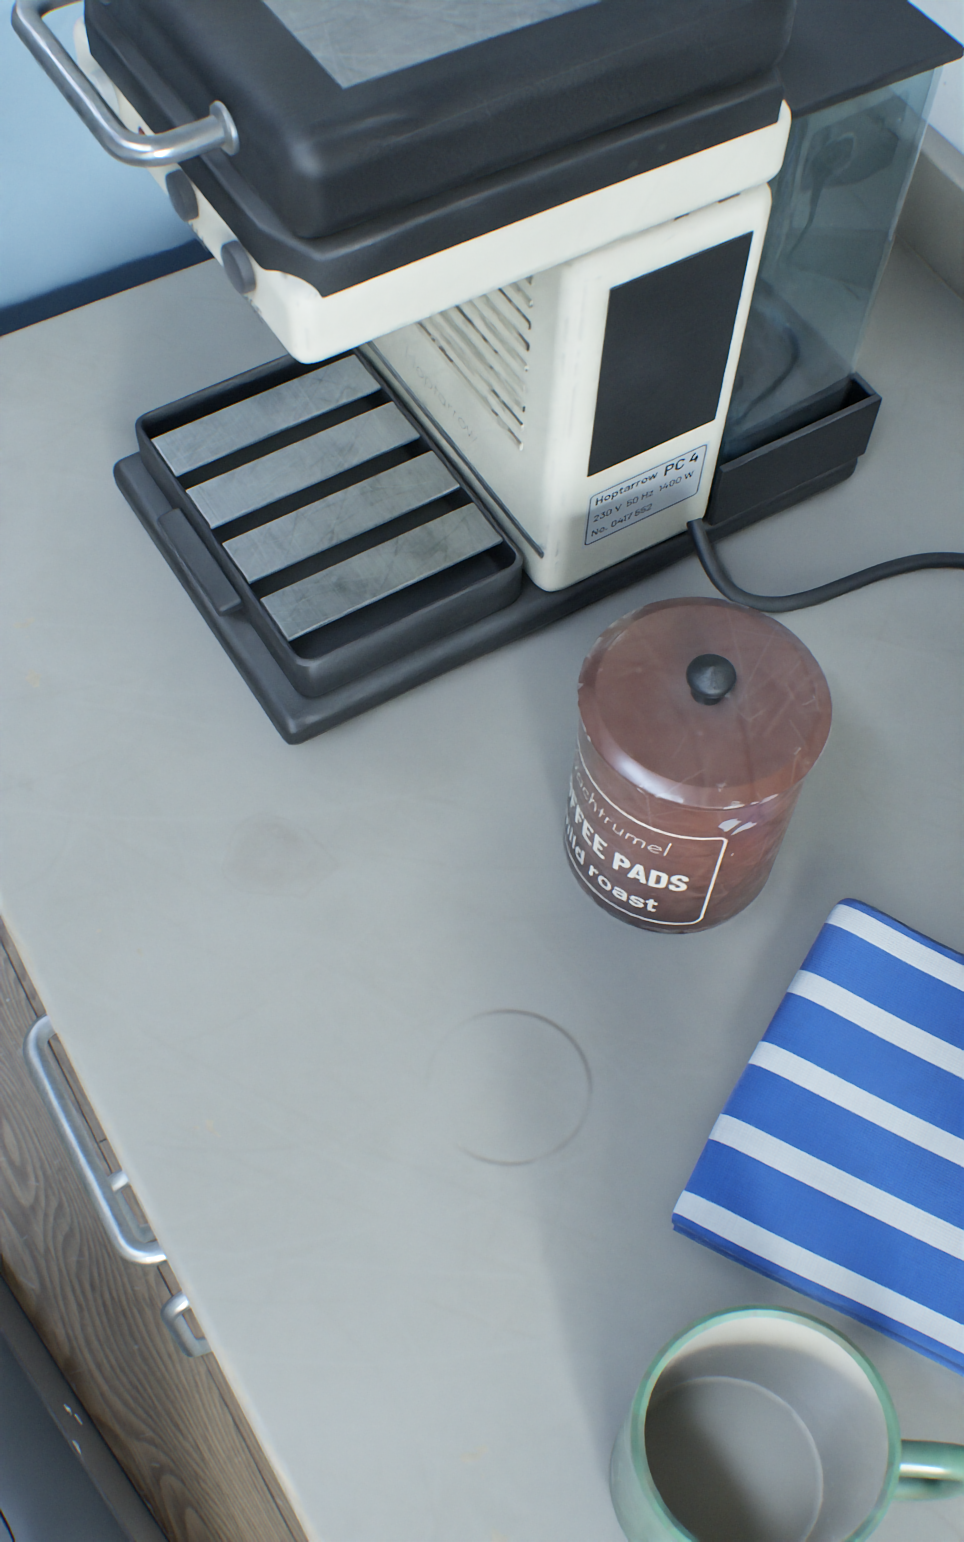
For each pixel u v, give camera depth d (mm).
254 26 489
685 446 687
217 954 664
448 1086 638
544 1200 617
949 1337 583
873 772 715
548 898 680
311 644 709
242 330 838
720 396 672
